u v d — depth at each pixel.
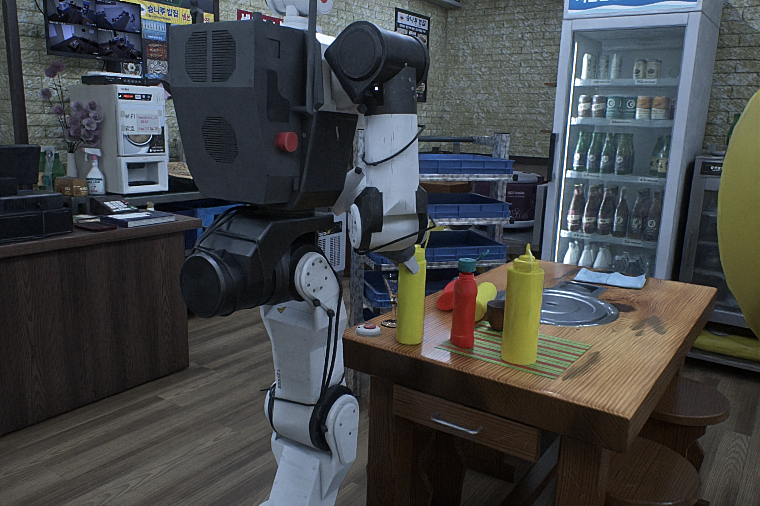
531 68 6.422
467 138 3.021
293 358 1.275
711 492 2.191
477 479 2.223
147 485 2.123
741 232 0.308
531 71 6.426
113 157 3.293
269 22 0.960
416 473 1.779
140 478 2.162
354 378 2.795
